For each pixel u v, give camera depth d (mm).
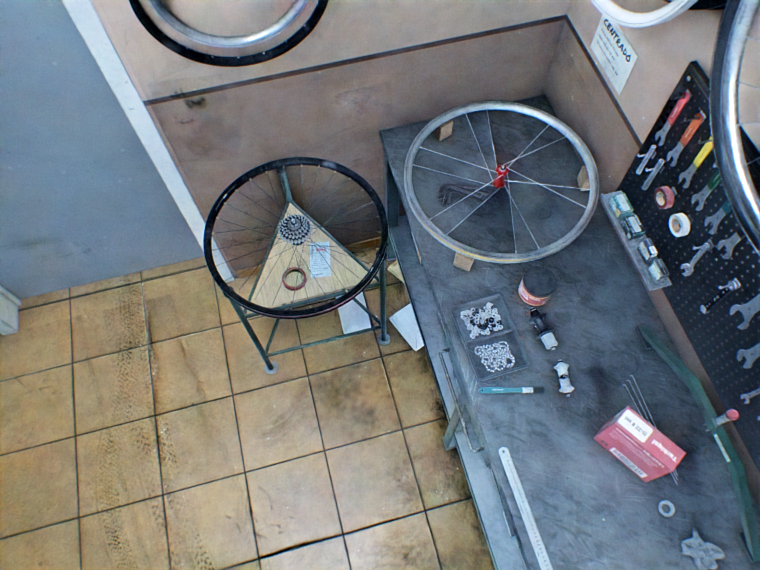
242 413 2628
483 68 2105
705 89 1412
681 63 1498
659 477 1639
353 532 2410
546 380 1763
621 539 1572
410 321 2772
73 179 2276
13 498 2483
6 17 1667
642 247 1757
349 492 2477
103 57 1666
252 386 2681
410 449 2550
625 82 1749
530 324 1842
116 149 2201
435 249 1963
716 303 1551
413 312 2789
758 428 1518
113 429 2604
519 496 1621
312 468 2521
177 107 1899
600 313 1855
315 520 2431
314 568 2353
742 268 1436
